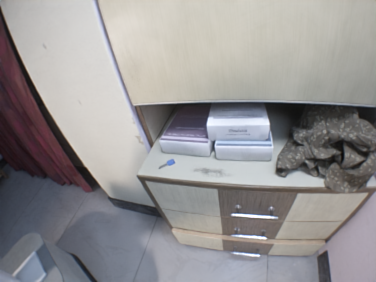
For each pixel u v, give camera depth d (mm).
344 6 223
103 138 621
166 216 646
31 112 713
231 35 320
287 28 284
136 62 401
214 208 521
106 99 496
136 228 909
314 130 394
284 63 329
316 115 415
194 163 505
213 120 466
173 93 438
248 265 687
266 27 294
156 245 823
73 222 964
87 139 652
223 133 461
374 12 206
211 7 292
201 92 419
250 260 703
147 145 608
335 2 225
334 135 346
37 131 847
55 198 1135
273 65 338
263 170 447
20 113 748
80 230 917
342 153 382
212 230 644
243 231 597
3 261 473
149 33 349
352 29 243
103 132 599
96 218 979
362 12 216
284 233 556
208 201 501
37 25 364
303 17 262
